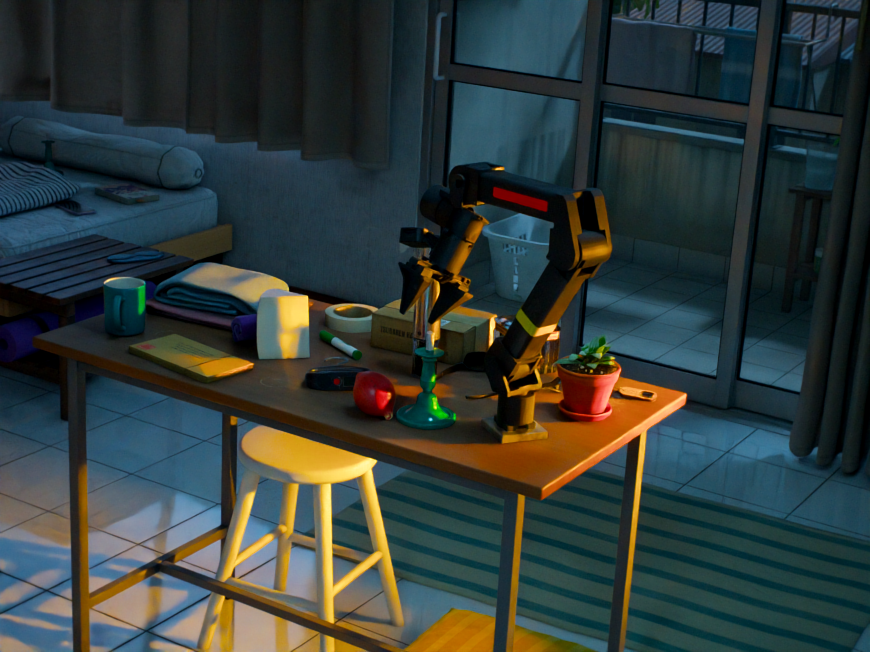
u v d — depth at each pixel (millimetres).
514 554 2534
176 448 4378
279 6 5156
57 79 5731
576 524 4039
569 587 3707
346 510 4037
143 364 2863
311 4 5039
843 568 3880
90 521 3912
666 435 4671
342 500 4111
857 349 4456
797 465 4506
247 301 3080
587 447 2601
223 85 5318
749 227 4696
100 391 4762
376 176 5301
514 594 2567
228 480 3476
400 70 5146
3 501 3995
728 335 4816
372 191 5325
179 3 5460
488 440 2606
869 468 4397
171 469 4240
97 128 5941
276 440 3307
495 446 2583
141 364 2862
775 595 3727
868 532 4101
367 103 5051
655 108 4765
